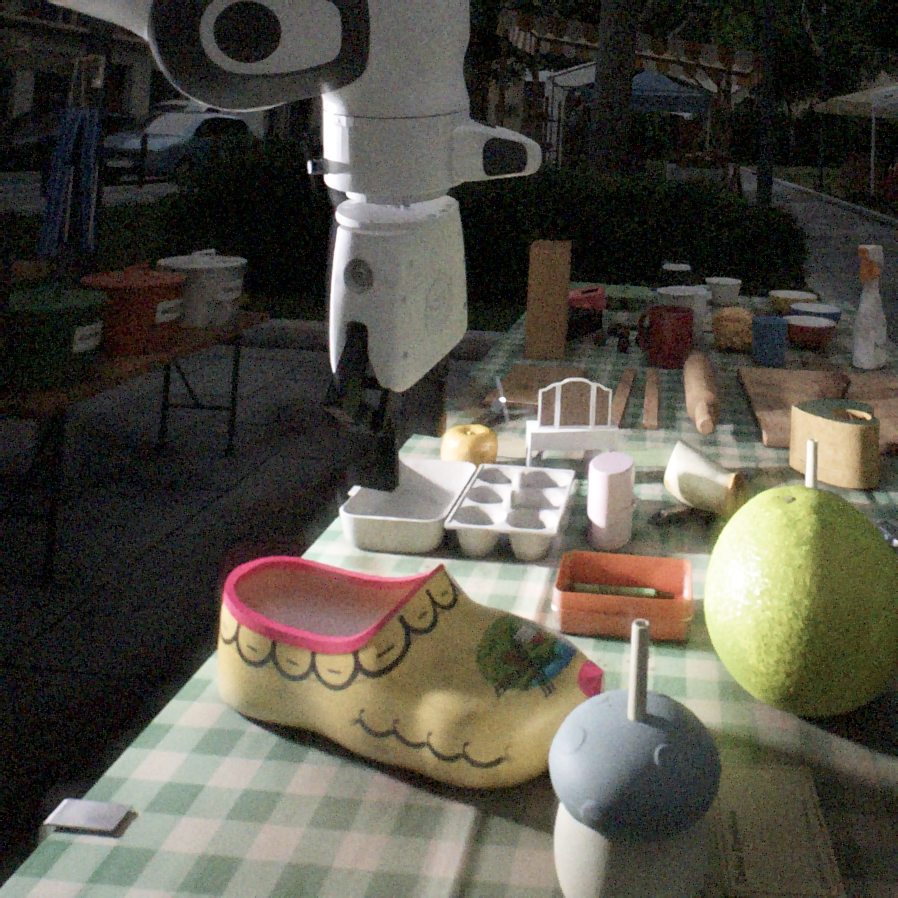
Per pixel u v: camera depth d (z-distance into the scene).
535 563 0.815
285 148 5.382
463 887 0.461
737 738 0.587
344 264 0.517
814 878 0.476
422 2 0.503
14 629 1.900
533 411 1.268
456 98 0.531
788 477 1.058
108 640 1.876
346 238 0.518
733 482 0.900
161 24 0.450
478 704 0.526
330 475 2.821
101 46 4.067
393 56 0.502
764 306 2.202
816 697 0.576
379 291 0.510
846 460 1.026
